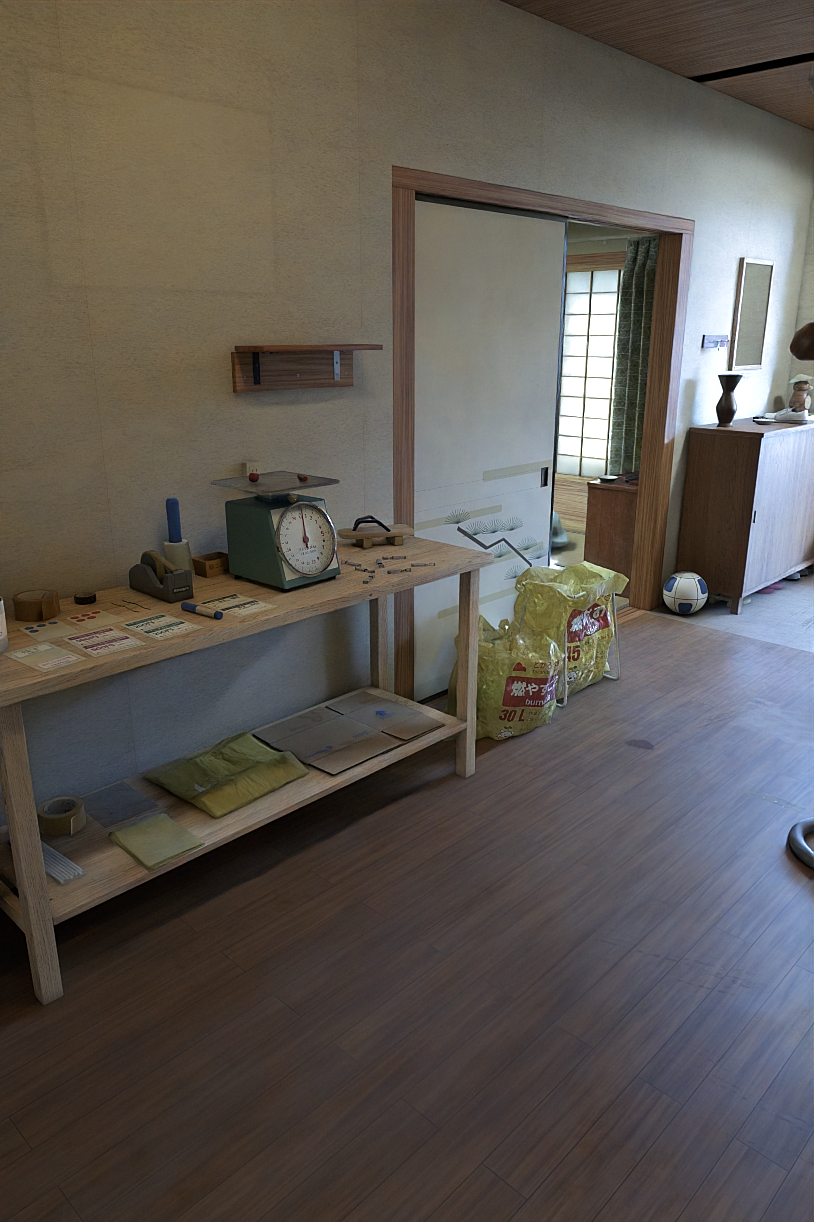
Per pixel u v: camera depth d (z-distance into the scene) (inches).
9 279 78.99
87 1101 66.57
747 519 173.61
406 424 119.43
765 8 117.77
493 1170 61.14
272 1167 61.34
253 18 90.57
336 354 106.94
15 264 79.08
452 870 95.08
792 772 116.22
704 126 157.85
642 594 183.03
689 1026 73.80
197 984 78.48
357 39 100.33
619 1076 68.85
